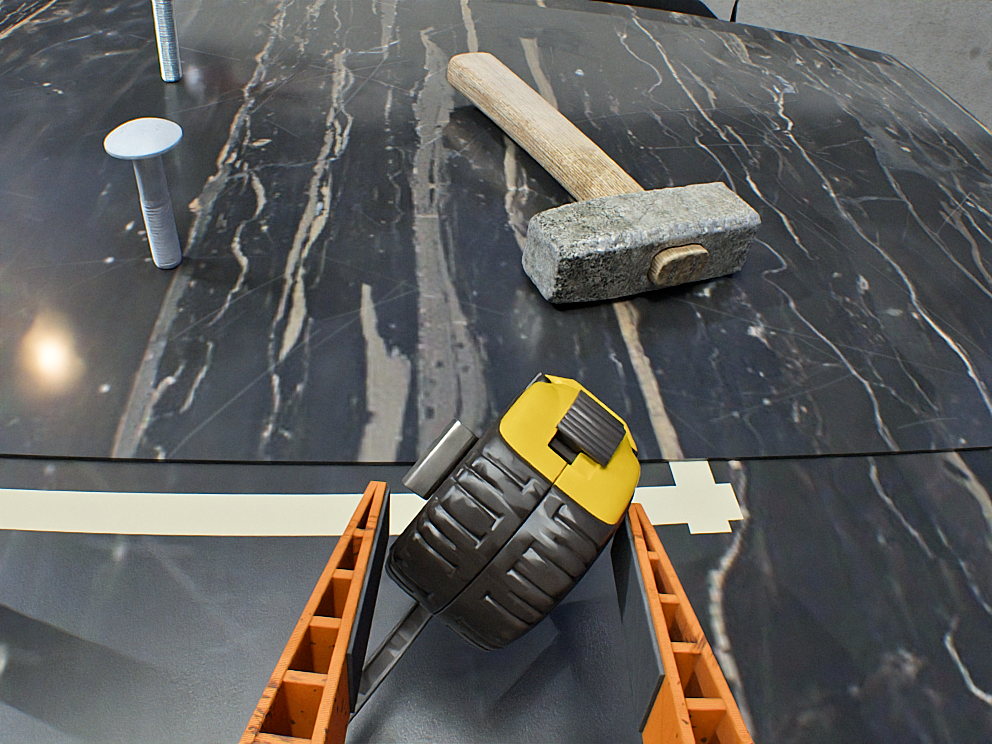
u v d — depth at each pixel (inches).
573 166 16.03
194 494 10.15
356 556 6.20
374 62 22.10
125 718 7.68
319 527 10.07
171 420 10.94
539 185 17.55
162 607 8.82
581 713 8.59
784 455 12.07
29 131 17.01
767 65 27.57
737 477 11.73
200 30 23.00
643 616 5.64
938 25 46.31
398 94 20.48
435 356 12.75
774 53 29.05
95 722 7.57
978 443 12.92
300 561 9.65
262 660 8.55
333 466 10.89
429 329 13.24
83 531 9.40
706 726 4.76
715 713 4.68
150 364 11.72
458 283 14.33
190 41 22.19
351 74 21.21
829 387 13.52
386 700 8.42
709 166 19.69
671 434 12.11
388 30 24.45
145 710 7.81
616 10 30.30
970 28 46.46
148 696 7.94
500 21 26.59
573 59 24.45
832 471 12.08
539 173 18.00
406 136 18.59
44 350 11.60
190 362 11.88
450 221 15.90
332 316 13.16
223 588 9.17
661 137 20.62
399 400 11.89
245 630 8.80
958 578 10.64
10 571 8.74
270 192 15.92
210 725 7.84
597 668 9.06
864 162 21.89
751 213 14.65
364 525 6.46
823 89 26.63
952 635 9.84
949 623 10.00
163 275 13.41
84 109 18.10
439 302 13.83
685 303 14.84
